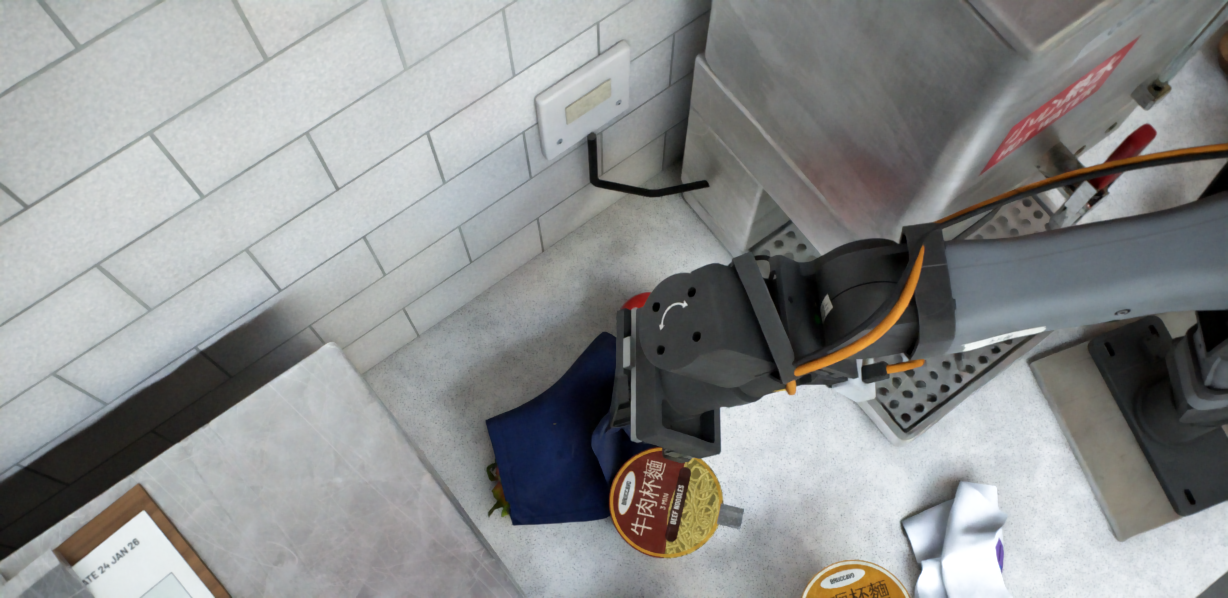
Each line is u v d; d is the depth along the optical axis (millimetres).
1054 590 952
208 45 537
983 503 935
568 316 1015
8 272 581
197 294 715
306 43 581
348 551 657
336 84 626
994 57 532
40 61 481
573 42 753
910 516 968
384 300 900
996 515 934
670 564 956
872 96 646
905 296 575
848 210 765
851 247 620
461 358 1004
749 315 617
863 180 719
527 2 679
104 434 789
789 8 664
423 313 973
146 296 680
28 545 657
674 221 1041
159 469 669
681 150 1042
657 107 927
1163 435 955
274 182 666
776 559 958
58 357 674
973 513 929
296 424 677
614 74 808
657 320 630
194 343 764
